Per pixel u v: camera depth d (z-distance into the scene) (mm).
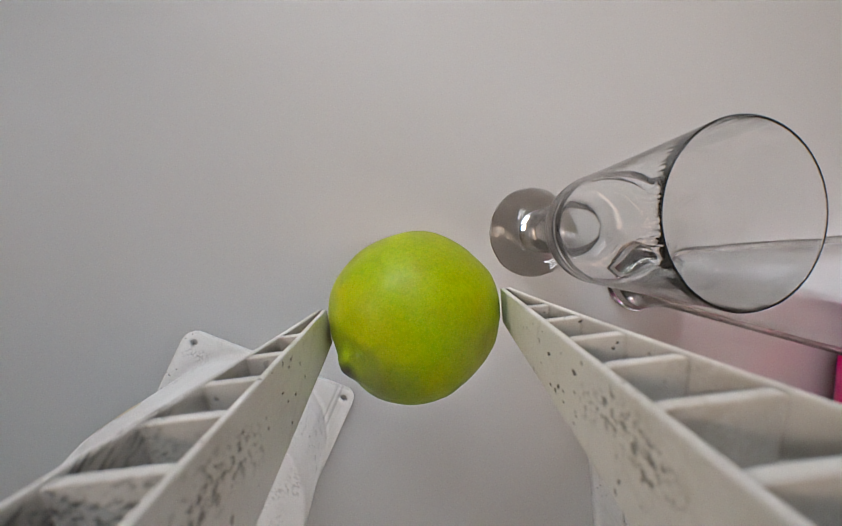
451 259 112
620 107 268
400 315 97
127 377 218
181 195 220
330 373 238
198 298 223
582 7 260
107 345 216
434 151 245
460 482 255
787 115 292
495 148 252
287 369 84
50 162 208
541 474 265
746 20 284
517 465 262
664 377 61
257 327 230
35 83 206
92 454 52
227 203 225
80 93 210
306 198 232
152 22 215
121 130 214
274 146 228
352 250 238
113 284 215
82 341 214
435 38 243
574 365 69
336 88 234
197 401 71
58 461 213
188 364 219
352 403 241
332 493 240
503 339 257
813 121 297
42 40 206
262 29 225
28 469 211
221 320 226
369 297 100
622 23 266
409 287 100
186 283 222
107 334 216
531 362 98
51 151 208
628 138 269
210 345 220
